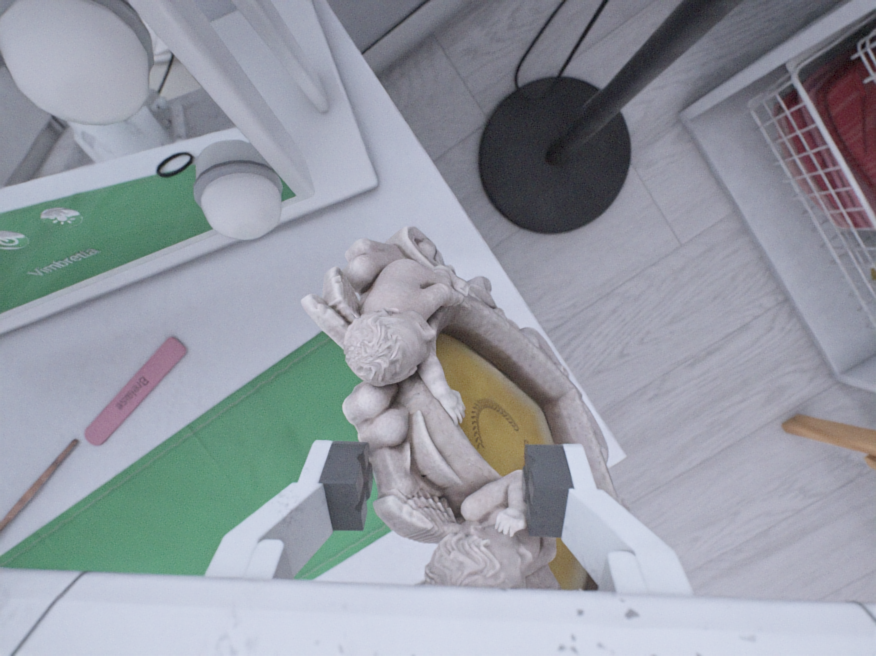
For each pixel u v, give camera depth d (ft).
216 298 1.226
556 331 2.976
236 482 1.296
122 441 1.295
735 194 2.757
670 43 1.273
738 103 2.684
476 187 2.868
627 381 3.004
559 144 2.412
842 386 2.952
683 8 1.169
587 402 1.225
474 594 0.268
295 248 1.199
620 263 2.898
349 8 2.129
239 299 1.224
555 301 2.949
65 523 1.336
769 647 0.235
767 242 2.788
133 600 0.271
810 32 1.771
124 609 0.266
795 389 2.967
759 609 0.254
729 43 2.694
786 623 0.246
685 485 3.088
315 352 1.233
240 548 0.326
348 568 1.323
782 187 2.740
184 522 1.320
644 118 2.772
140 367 1.262
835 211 2.262
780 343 2.929
